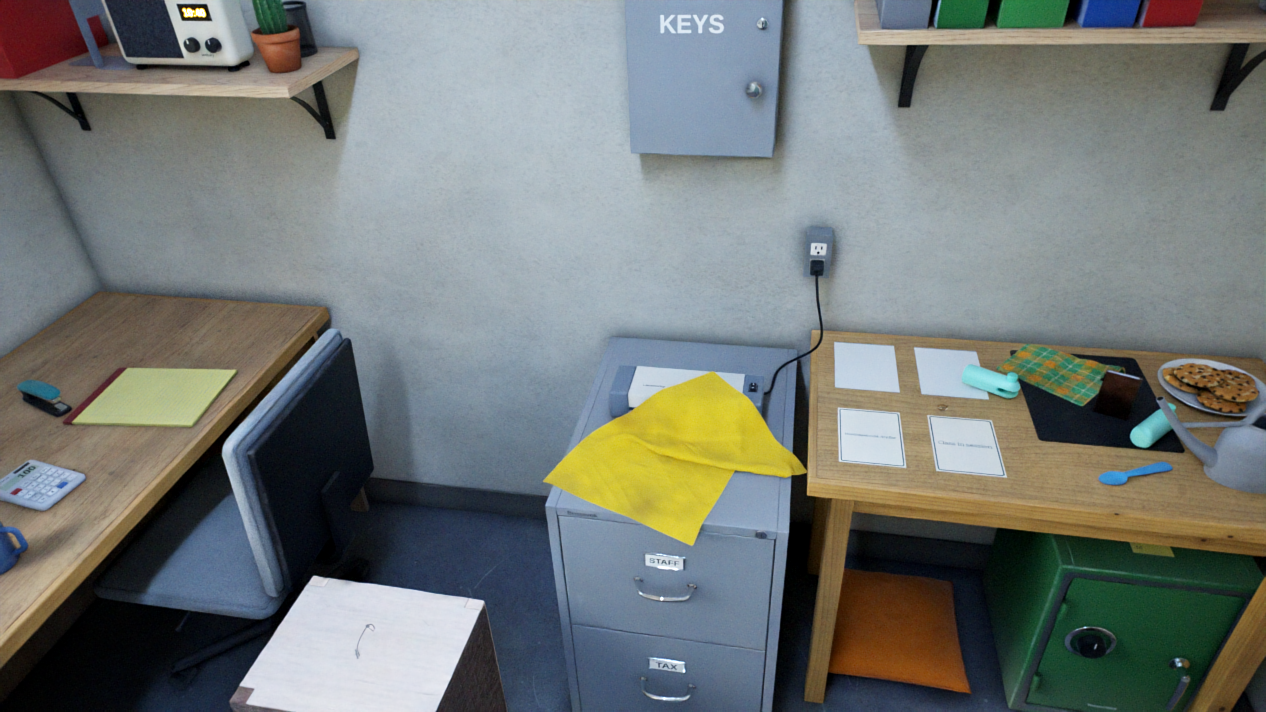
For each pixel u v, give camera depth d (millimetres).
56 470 1698
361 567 2393
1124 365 1830
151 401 1899
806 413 2160
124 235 2262
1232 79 1513
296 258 2194
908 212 1803
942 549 2326
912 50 1615
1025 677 1922
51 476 1686
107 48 1897
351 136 1959
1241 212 1675
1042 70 1596
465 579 2395
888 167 1756
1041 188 1721
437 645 1606
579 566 1702
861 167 1767
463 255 2087
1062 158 1680
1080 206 1727
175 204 2170
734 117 1666
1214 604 1694
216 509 2014
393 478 2611
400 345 2295
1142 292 1806
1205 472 1544
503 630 2242
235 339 2121
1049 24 1313
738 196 1857
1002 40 1326
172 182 2133
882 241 1852
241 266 2245
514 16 1729
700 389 1783
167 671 2186
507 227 2017
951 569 2352
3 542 1482
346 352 1835
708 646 1767
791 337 2038
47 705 2121
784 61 1676
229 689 2132
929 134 1702
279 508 1654
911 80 1616
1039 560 1844
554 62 1766
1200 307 1800
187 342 2119
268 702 1521
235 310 2245
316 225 2122
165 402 1893
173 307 2272
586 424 1825
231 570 1843
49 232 2202
